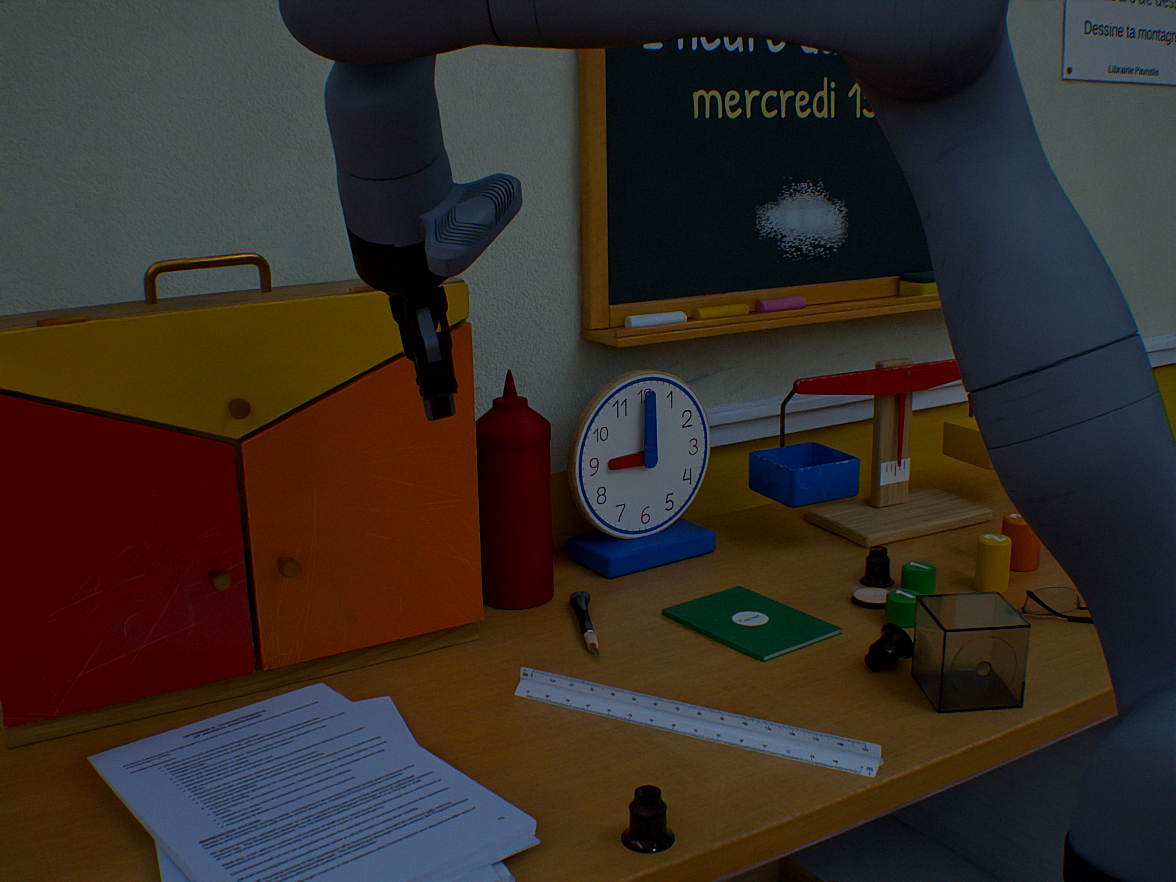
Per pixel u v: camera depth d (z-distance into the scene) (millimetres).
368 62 700
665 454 1420
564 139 1363
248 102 1177
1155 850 582
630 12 637
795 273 1552
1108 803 597
